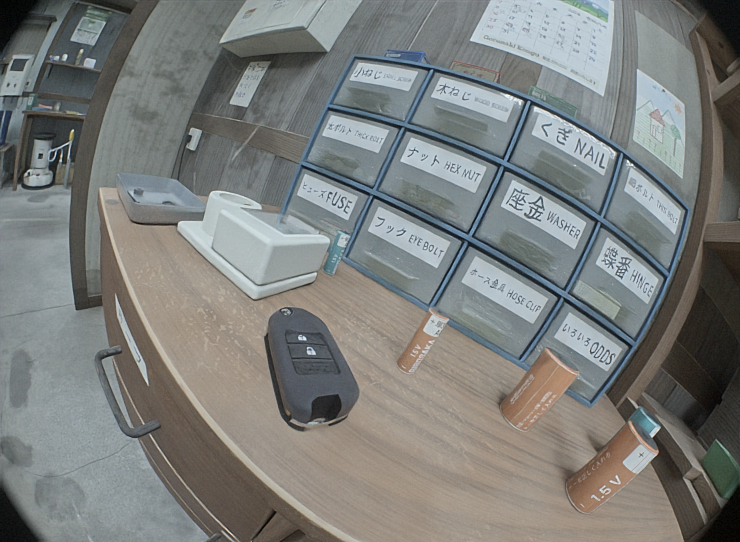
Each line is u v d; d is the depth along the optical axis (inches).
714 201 5.38
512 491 3.32
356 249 13.78
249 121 24.18
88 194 20.88
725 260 5.50
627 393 10.08
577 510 2.67
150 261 5.19
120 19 30.40
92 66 34.00
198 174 29.36
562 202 8.98
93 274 26.11
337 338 6.48
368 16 17.05
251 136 24.05
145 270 4.78
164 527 10.31
